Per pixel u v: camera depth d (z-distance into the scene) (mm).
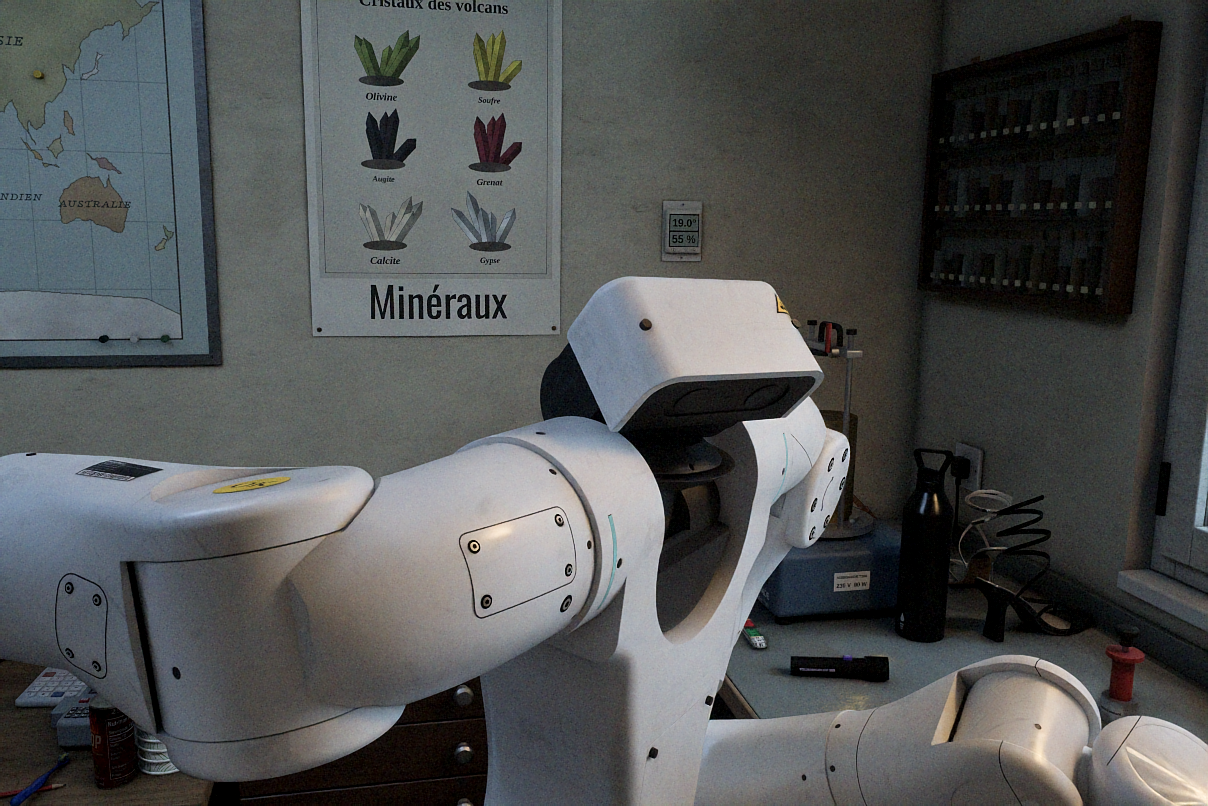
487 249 1902
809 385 550
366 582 371
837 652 1483
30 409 1782
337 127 1807
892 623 1595
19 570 400
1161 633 1465
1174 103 1439
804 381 542
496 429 1970
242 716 365
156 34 1714
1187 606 1422
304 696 370
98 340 1779
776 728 706
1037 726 583
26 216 1720
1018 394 1809
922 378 2131
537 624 428
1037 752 568
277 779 1479
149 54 1717
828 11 1968
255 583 363
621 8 1882
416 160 1846
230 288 1819
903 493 2190
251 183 1796
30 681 1703
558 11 1856
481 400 1954
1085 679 1407
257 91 1772
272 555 364
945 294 2036
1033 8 1742
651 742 561
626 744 539
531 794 592
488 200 1886
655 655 538
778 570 1552
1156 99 1472
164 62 1724
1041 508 1753
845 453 777
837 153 2022
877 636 1544
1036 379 1758
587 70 1888
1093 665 1453
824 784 654
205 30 1737
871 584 1588
